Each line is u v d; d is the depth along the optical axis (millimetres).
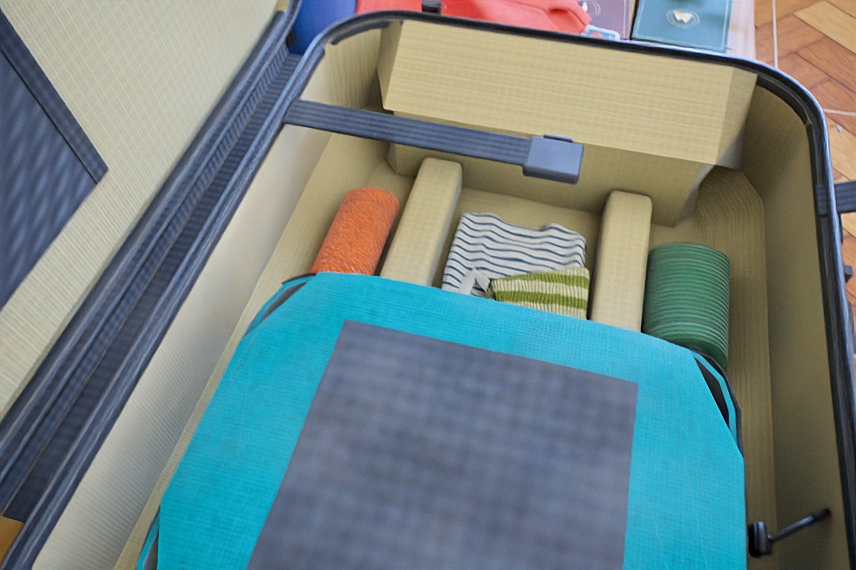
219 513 310
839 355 343
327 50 502
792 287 419
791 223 444
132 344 344
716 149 478
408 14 513
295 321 372
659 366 352
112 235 352
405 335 364
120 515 357
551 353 357
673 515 308
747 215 512
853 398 325
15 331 302
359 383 346
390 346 360
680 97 483
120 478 349
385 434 330
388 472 320
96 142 331
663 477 319
